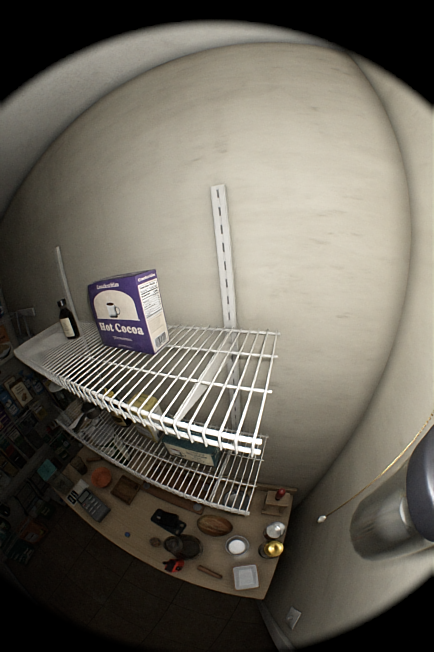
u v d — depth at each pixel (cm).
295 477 61.0
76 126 22.5
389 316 26.7
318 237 26.1
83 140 25.5
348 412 39.4
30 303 71.4
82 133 24.1
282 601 20.5
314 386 39.5
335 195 21.5
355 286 27.4
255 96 14.7
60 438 134.0
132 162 27.9
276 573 47.2
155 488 76.0
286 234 27.8
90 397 26.1
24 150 19.7
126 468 42.9
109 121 21.9
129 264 40.7
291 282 31.4
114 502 67.6
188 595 54.5
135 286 26.0
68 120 19.5
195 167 26.1
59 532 82.9
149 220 34.0
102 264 43.3
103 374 68.4
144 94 16.8
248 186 25.7
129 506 66.8
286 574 36.4
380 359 30.9
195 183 27.8
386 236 21.0
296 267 29.9
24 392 98.4
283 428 49.0
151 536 54.0
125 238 37.7
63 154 28.5
